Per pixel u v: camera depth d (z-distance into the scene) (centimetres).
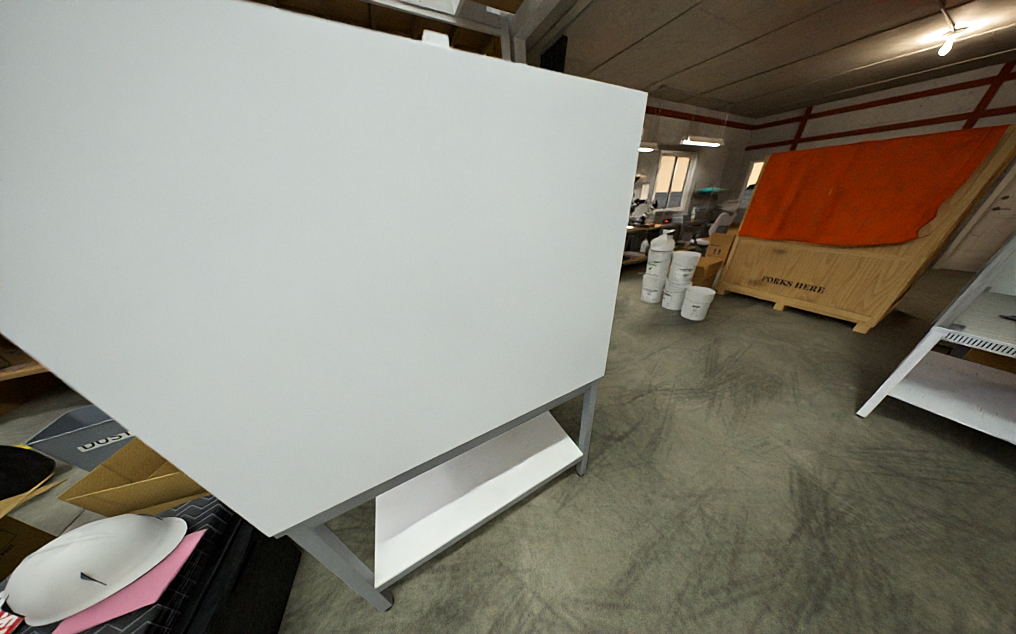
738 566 102.0
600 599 95.1
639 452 148.2
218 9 26.6
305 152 34.0
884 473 132.3
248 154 31.6
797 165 263.0
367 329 47.6
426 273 48.8
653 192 510.5
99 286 30.1
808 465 137.6
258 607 84.7
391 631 90.0
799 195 268.2
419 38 252.8
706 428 161.3
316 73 31.7
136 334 33.2
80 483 82.3
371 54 33.4
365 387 52.1
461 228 48.6
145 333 33.5
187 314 34.8
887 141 215.0
